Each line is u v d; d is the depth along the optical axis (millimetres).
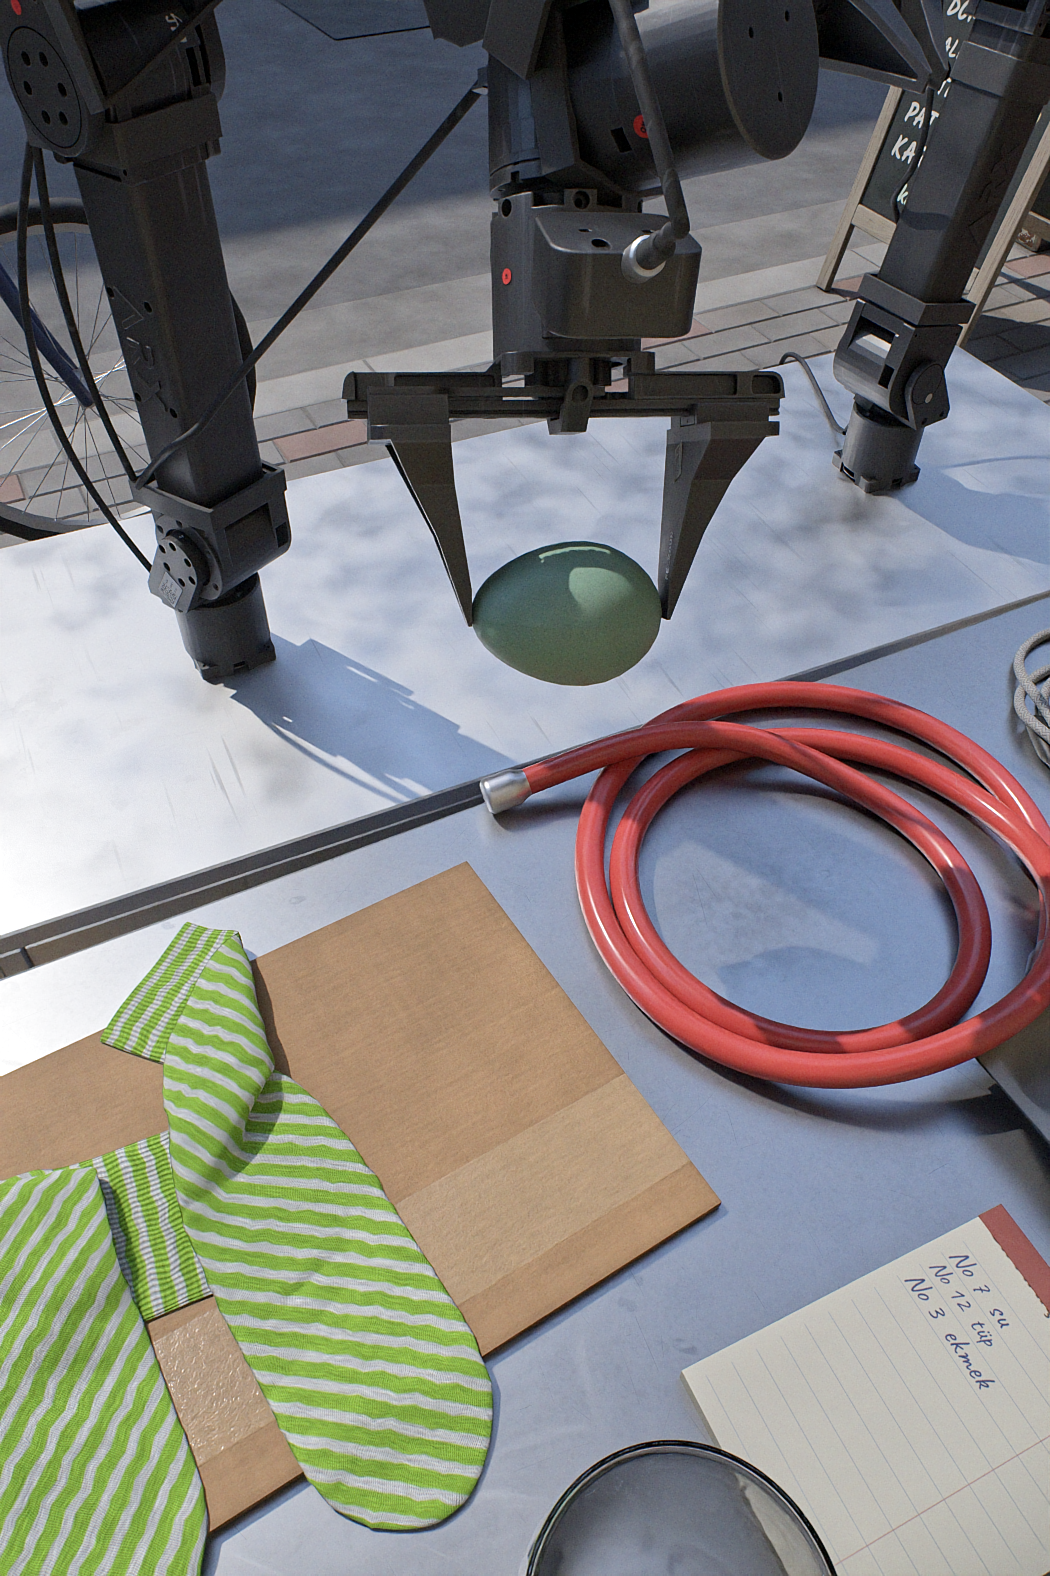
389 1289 440
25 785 729
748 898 578
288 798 723
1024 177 2365
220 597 757
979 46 760
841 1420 409
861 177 2721
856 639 833
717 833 607
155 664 809
